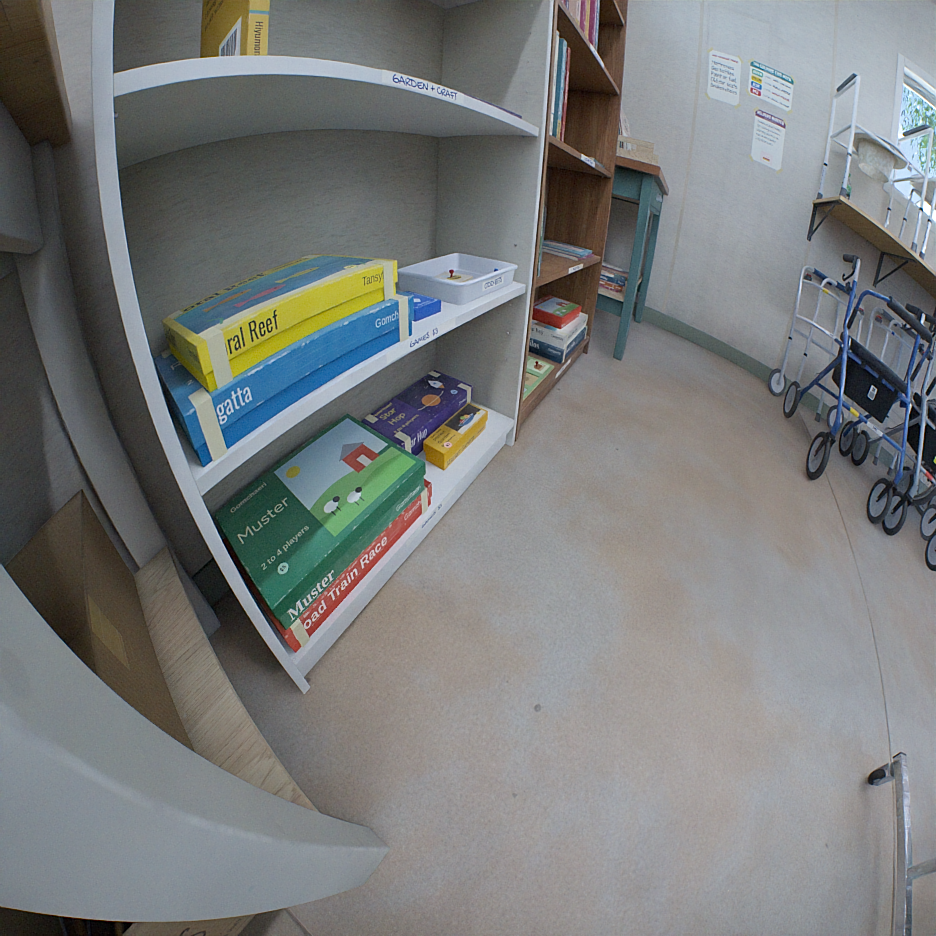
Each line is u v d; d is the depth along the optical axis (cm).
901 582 60.4
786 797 32.6
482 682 55.3
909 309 61.4
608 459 100.9
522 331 83.6
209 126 23.7
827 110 72.3
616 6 64.2
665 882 29.3
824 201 91.9
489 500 86.3
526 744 47.9
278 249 49.2
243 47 15.3
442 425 84.9
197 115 19.0
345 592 55.5
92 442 26.0
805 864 21.8
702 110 125.1
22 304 13.1
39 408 19.0
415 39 49.4
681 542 79.0
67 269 16.8
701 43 101.0
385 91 30.0
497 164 66.4
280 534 50.2
